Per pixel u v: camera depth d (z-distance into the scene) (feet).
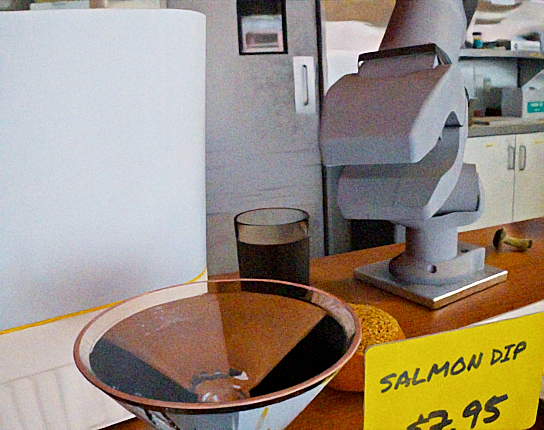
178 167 1.241
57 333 1.138
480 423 0.923
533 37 11.625
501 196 9.591
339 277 2.343
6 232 1.033
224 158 9.757
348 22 9.941
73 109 1.065
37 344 1.114
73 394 1.192
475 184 2.021
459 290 2.008
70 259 1.126
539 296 1.985
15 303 1.071
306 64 9.959
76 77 1.054
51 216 1.083
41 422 1.165
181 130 1.230
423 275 2.087
